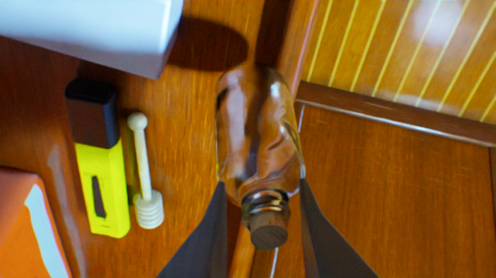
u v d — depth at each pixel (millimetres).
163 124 416
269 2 327
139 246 543
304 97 1568
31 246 499
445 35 1424
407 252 1336
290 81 339
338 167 1457
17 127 447
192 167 445
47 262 541
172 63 372
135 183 473
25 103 425
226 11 336
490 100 1543
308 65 1564
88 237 547
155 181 466
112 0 297
